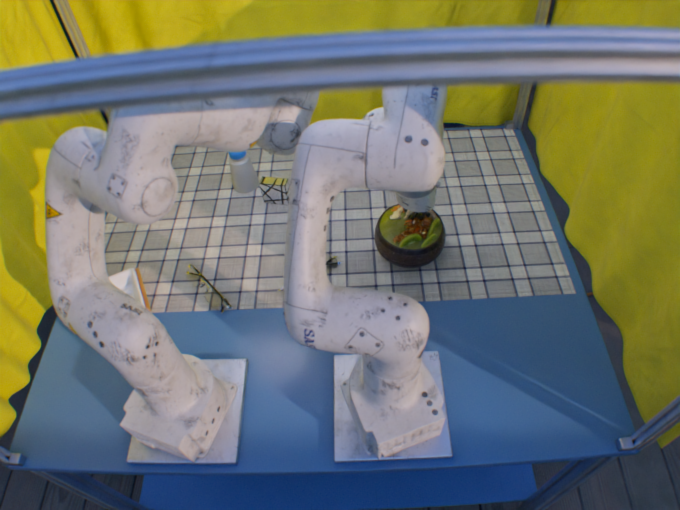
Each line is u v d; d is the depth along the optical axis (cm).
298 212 54.9
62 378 84.3
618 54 20.8
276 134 64.8
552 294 89.9
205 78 22.1
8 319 80.2
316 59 21.1
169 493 120.6
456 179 111.1
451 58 21.1
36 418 79.5
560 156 102.5
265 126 60.7
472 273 94.1
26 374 83.8
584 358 81.3
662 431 64.1
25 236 89.2
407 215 93.3
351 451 72.7
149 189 48.1
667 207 65.9
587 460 81.3
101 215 60.2
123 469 73.6
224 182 115.0
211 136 53.4
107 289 60.2
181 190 114.1
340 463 73.0
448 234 100.7
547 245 97.4
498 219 102.6
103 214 60.8
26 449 76.0
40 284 90.9
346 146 53.3
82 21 101.3
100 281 61.6
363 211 106.2
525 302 89.3
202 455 72.9
